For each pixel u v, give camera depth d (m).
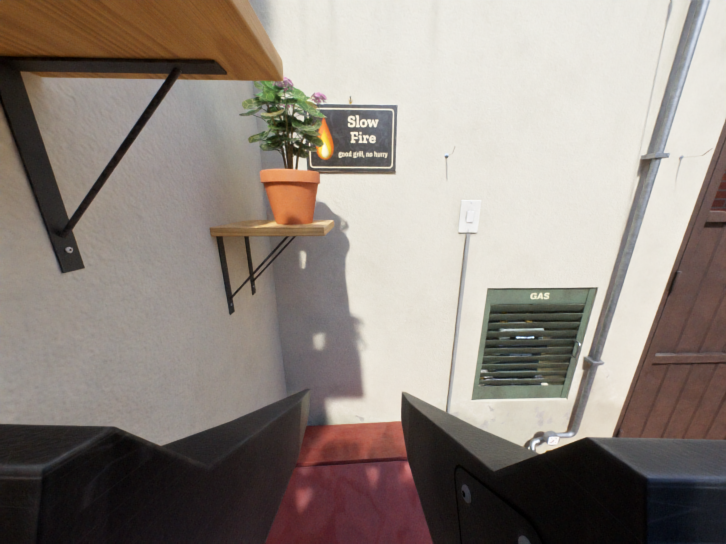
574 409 1.162
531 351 1.083
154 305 0.398
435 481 0.062
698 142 0.849
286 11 0.717
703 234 0.966
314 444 0.872
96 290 0.311
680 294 1.037
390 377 1.082
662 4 0.738
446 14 0.730
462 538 0.050
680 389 1.177
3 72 0.229
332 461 0.746
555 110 0.809
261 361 0.819
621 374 1.113
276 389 0.961
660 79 0.793
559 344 1.084
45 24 0.180
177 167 0.449
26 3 0.160
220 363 0.582
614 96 0.803
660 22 0.751
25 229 0.246
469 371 1.085
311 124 0.596
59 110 0.274
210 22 0.177
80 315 0.293
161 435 0.410
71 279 0.284
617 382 1.125
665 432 1.243
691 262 0.998
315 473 0.720
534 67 0.774
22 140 0.242
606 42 0.761
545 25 0.744
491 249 0.934
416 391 1.107
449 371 1.082
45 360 0.260
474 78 0.777
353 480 0.713
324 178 0.847
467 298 0.987
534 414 1.163
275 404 0.075
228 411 0.616
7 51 0.213
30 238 0.249
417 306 0.991
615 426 1.204
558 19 0.741
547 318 1.042
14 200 0.238
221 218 0.590
